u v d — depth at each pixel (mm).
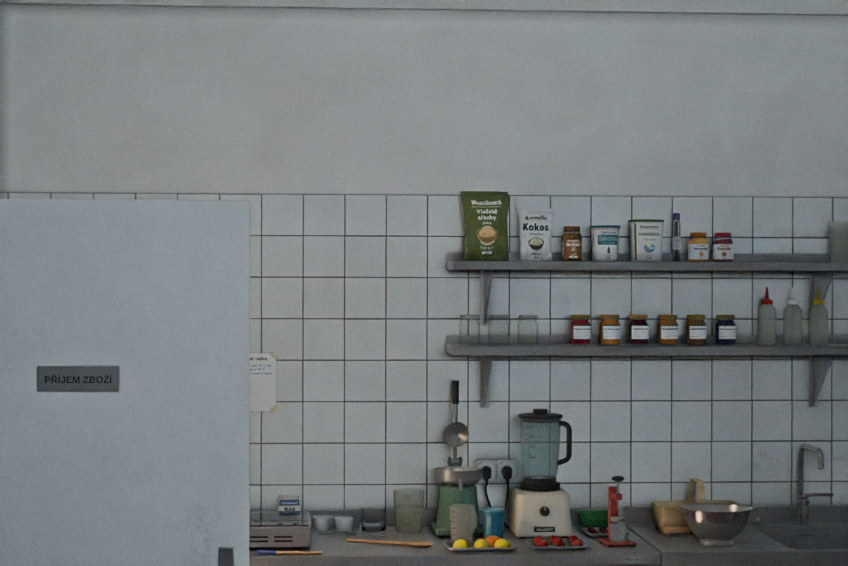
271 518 6266
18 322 4944
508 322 6742
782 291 6820
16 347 4944
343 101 6696
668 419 6790
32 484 4950
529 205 6745
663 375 6788
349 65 6697
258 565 5979
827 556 6124
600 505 6773
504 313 6740
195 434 4982
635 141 6780
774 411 6821
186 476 4981
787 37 6821
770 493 6821
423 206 6715
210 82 6658
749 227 6809
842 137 6840
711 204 6797
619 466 6777
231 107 6665
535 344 6673
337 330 6694
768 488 6821
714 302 6800
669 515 6505
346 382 6697
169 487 4978
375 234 6702
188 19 6651
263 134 6674
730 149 6807
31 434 4949
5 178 6604
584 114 6764
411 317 6714
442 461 6726
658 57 6784
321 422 6691
